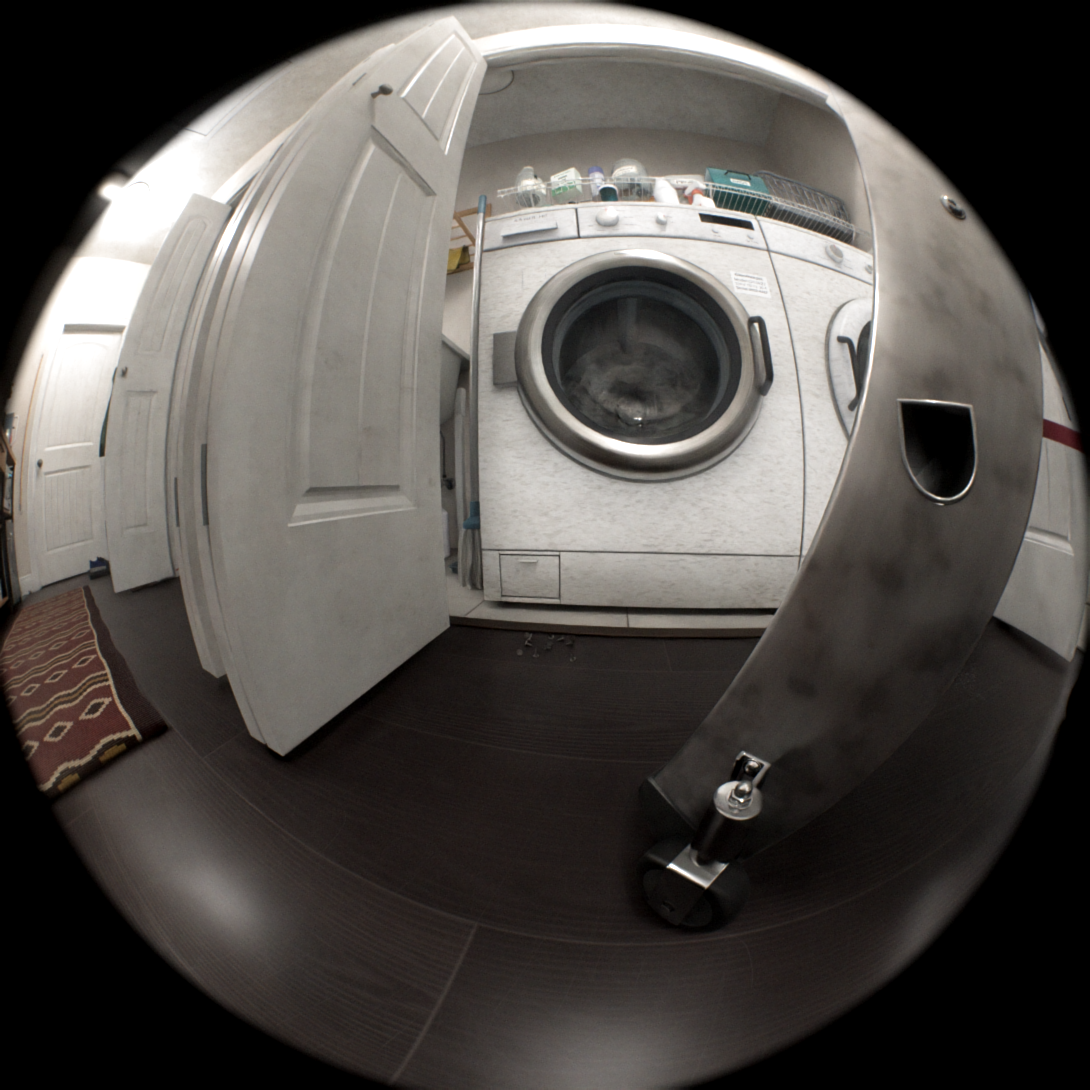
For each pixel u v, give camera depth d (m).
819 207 0.676
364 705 0.378
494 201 1.221
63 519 0.648
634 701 0.396
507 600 0.749
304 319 0.244
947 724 0.168
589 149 1.018
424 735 0.334
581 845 0.199
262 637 0.236
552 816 0.231
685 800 0.168
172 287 0.544
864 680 0.089
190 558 0.307
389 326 0.382
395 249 0.346
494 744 0.326
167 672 0.331
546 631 0.622
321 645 0.310
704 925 0.096
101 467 1.006
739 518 0.611
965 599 0.052
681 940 0.103
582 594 0.710
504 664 0.506
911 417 0.073
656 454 0.584
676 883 0.108
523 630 0.630
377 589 0.407
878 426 0.077
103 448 0.891
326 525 0.320
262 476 0.234
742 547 0.619
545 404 0.609
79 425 0.665
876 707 0.082
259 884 0.105
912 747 0.177
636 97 0.595
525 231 0.553
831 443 0.531
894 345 0.061
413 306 0.424
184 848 0.090
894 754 0.185
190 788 0.157
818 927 0.066
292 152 0.120
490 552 0.737
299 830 0.174
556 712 0.383
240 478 0.211
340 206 0.221
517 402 0.666
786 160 0.621
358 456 0.371
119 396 0.504
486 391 0.675
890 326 0.059
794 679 0.117
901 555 0.077
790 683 0.119
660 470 0.592
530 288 0.611
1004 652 0.184
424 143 0.283
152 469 0.777
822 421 0.528
